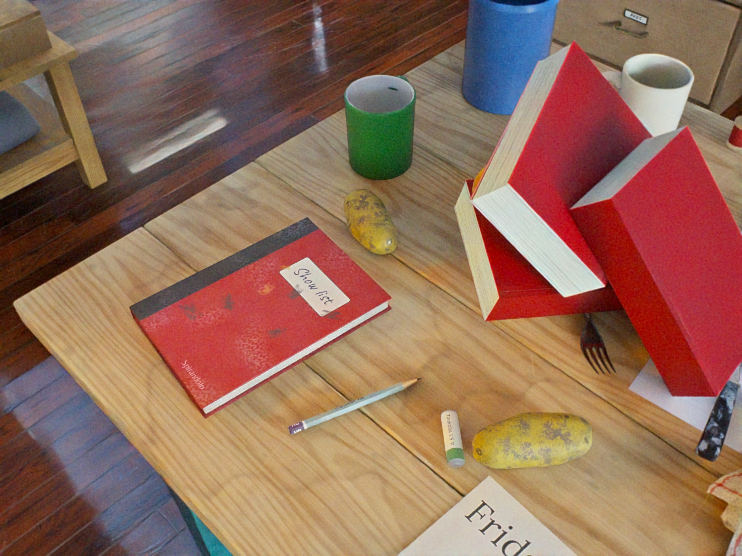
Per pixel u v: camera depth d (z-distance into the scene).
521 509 0.611
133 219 1.977
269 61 2.494
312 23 2.662
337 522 0.608
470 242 0.738
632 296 0.648
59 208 2.012
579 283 0.664
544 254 0.655
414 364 0.714
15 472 1.478
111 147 2.191
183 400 0.690
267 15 2.707
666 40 2.112
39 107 2.047
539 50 0.923
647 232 0.623
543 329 0.740
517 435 0.618
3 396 1.602
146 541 1.379
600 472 0.634
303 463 0.645
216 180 2.080
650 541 0.592
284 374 0.708
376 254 0.814
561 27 2.342
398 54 2.510
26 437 1.533
